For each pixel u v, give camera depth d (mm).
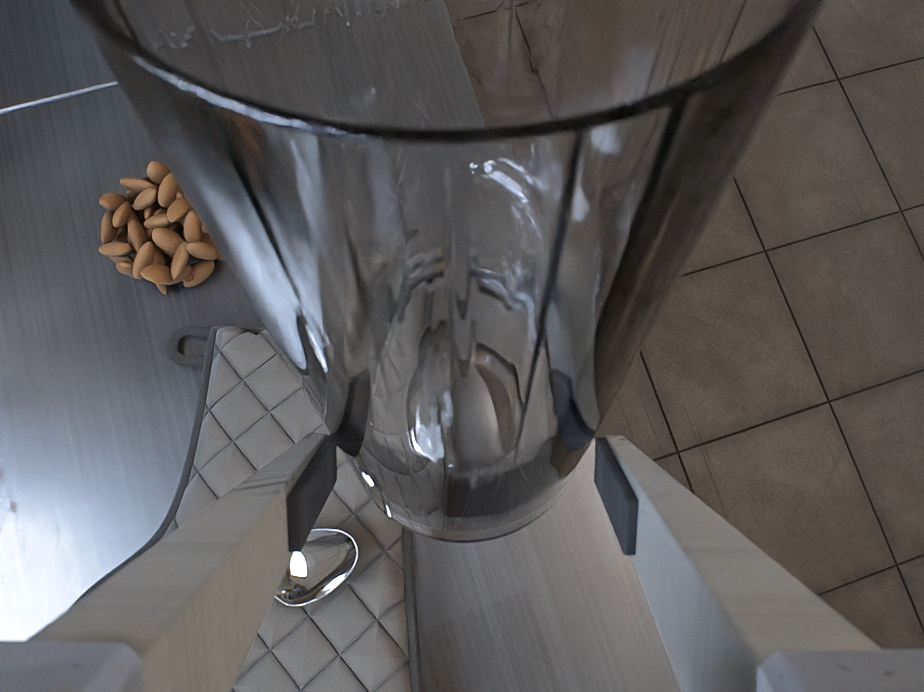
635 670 406
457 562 414
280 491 115
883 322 1417
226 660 90
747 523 1309
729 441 1342
